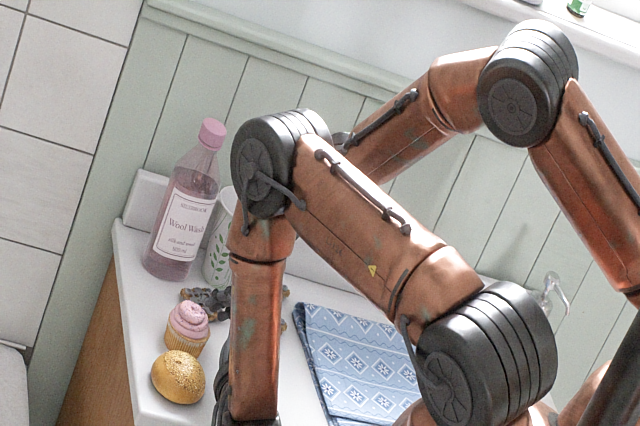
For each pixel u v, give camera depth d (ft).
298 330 6.990
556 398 8.169
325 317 7.009
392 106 5.707
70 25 6.567
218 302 6.335
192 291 6.771
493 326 4.693
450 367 4.694
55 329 7.368
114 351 6.803
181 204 6.647
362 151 5.822
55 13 6.526
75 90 6.733
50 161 6.896
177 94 6.818
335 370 6.825
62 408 7.546
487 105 5.340
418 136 5.652
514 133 5.319
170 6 6.535
